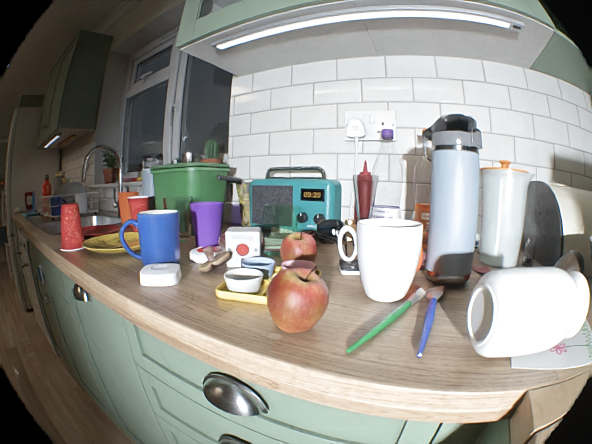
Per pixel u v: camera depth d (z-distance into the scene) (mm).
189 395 347
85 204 1150
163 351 366
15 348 870
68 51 1125
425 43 568
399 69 679
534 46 363
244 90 897
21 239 1010
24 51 861
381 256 306
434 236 379
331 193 686
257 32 566
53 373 919
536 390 116
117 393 544
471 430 179
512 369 156
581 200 339
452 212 351
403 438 212
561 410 67
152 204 852
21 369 722
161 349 368
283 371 211
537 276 157
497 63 543
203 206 564
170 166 701
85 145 1503
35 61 1248
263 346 235
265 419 288
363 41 618
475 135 324
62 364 1047
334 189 690
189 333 255
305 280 263
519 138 559
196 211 568
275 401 283
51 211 976
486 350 163
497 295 164
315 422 264
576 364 108
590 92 338
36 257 788
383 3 424
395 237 298
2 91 1140
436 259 375
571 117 446
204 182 736
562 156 493
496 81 559
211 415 334
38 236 609
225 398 277
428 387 165
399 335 248
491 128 596
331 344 240
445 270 363
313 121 810
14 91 1478
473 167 336
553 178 521
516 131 560
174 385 361
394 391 172
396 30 532
